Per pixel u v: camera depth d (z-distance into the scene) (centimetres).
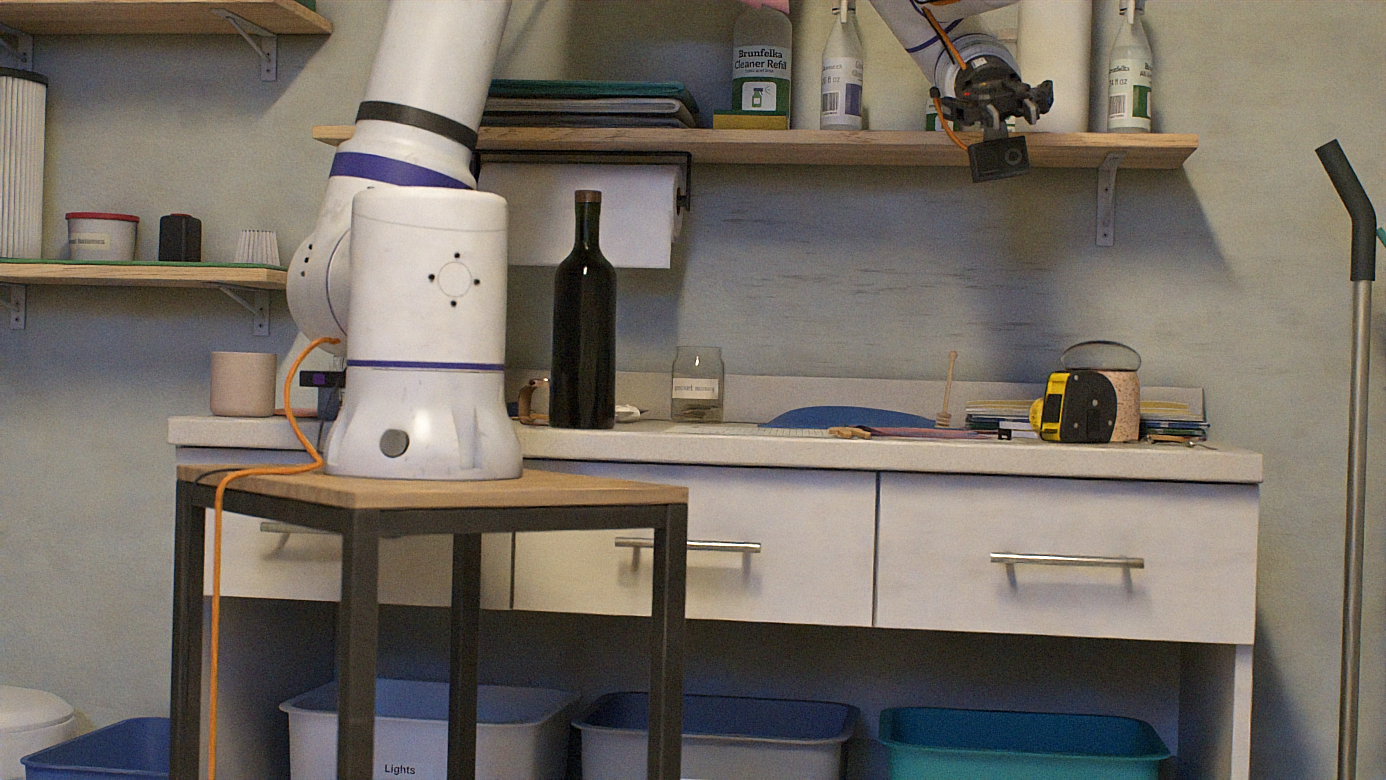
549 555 224.8
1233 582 213.3
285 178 291.6
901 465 216.3
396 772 245.0
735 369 281.4
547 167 269.6
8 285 295.6
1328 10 269.0
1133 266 273.0
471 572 217.6
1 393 298.4
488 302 188.1
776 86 271.2
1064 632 216.1
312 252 204.4
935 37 236.0
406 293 184.7
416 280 184.6
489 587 225.9
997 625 217.2
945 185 276.9
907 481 218.6
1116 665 270.3
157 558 294.6
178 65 294.1
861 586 219.4
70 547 296.8
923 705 274.3
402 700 273.0
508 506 173.9
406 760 244.8
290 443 226.9
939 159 268.5
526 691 269.8
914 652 274.5
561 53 285.3
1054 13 258.6
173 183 294.2
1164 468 212.0
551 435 222.2
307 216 291.1
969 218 276.4
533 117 263.0
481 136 261.4
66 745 270.3
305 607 274.0
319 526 170.9
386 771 245.2
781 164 280.4
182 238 284.5
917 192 277.5
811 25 279.8
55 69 297.1
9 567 298.3
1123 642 270.1
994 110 216.3
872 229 278.5
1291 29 269.8
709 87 282.0
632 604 223.3
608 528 180.3
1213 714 232.1
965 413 273.0
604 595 223.8
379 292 185.6
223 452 230.7
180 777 198.0
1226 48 271.1
